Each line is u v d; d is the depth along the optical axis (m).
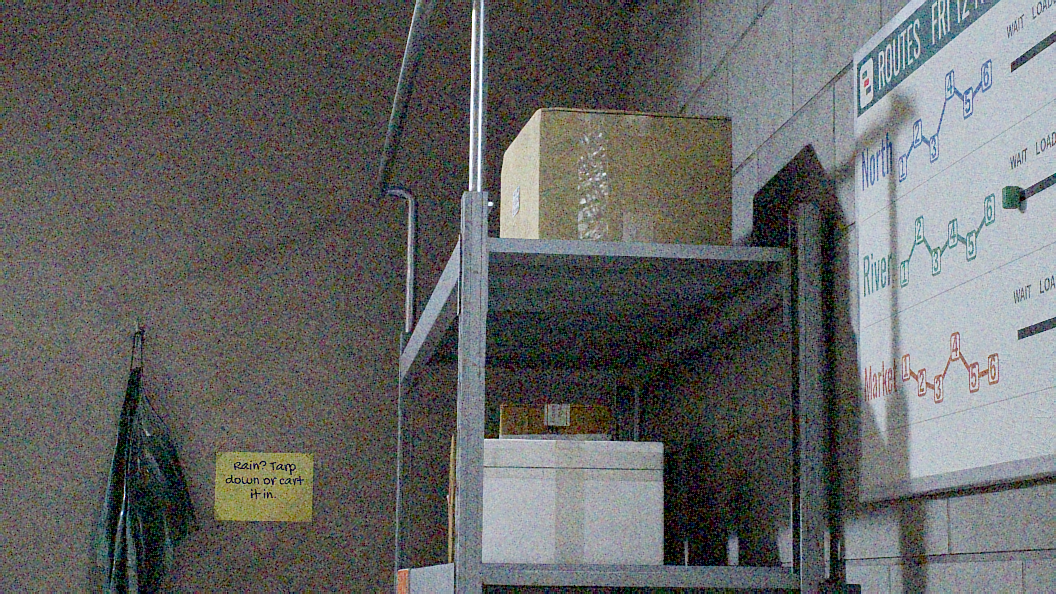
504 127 4.421
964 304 2.142
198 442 4.229
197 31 4.364
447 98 4.414
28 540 4.153
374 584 4.231
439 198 4.377
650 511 3.068
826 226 2.764
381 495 4.262
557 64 4.459
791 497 2.707
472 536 2.591
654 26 4.172
